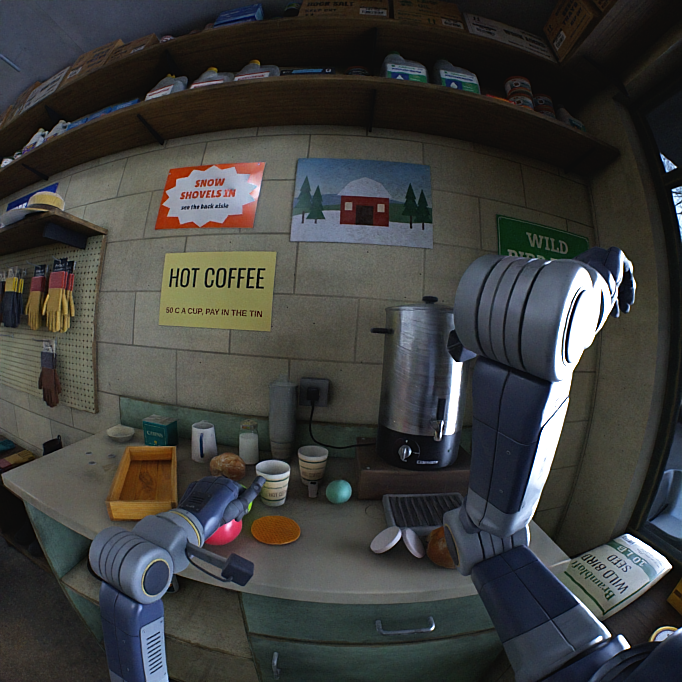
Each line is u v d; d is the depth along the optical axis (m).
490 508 0.206
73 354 0.927
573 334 0.117
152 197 0.932
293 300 0.936
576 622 0.110
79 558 0.551
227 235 0.933
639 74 0.396
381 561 0.443
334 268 0.932
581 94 0.723
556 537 0.931
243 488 0.391
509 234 0.919
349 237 0.926
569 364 0.130
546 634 0.115
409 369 0.680
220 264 0.933
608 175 0.765
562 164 0.880
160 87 0.760
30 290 0.860
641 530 0.570
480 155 0.915
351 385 0.941
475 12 0.685
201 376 0.946
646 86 0.425
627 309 0.233
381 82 0.672
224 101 0.748
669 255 0.597
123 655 0.121
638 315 0.708
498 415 0.168
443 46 0.726
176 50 0.704
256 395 0.945
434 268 0.929
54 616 0.468
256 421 0.931
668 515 0.844
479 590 0.221
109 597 0.153
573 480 0.943
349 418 0.944
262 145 0.923
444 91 0.670
